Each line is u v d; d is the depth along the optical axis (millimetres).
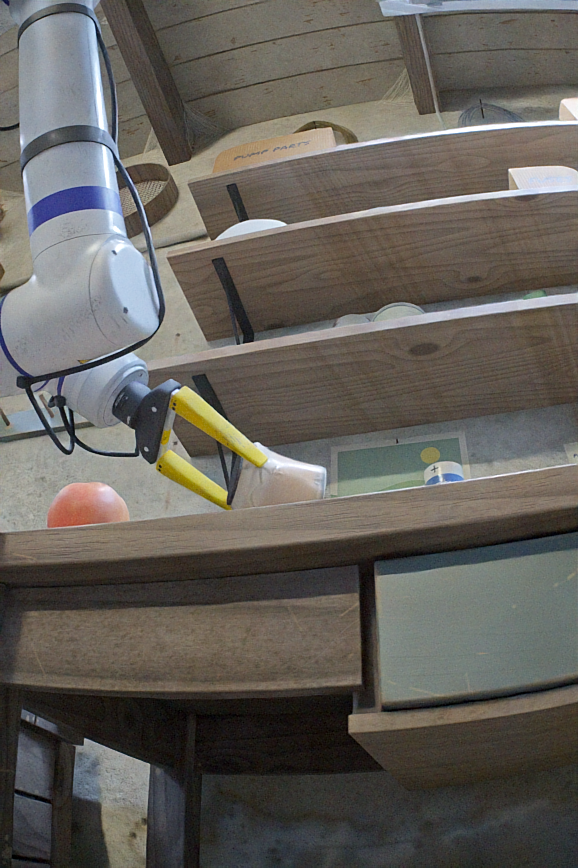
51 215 560
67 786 828
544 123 1286
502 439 1104
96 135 584
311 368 1053
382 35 1853
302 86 2032
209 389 1089
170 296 1601
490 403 1113
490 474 1068
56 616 501
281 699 789
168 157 2074
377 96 2054
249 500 676
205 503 1179
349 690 424
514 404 1114
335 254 1257
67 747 864
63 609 504
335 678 419
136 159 2228
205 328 1419
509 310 945
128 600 496
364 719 395
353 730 392
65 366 607
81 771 898
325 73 1988
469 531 434
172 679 445
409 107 1984
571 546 422
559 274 1269
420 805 762
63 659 474
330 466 1162
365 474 1128
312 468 708
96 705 662
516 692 380
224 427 679
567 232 1182
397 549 454
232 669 440
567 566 414
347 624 442
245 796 828
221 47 1902
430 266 1273
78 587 515
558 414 1104
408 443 1145
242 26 1836
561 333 975
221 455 1122
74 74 578
